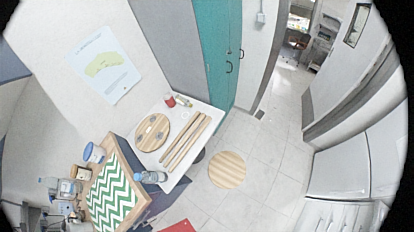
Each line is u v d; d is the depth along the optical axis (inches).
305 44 45.25
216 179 25.36
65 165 11.22
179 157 18.98
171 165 18.76
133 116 26.98
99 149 15.86
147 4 9.53
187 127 22.51
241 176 24.08
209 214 31.20
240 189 34.34
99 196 11.60
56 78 6.61
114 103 20.10
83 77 11.46
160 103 31.40
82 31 6.87
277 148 38.81
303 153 32.44
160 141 22.08
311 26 32.93
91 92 14.42
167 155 20.83
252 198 30.75
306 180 25.40
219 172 26.28
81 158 15.55
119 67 17.29
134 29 15.13
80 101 12.82
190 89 27.07
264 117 49.57
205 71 18.03
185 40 14.03
